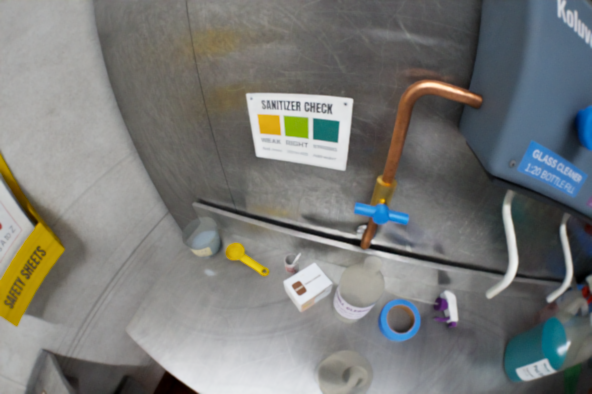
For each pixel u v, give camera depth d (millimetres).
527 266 304
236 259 544
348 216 433
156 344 364
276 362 359
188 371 327
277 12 211
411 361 326
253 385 318
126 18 244
